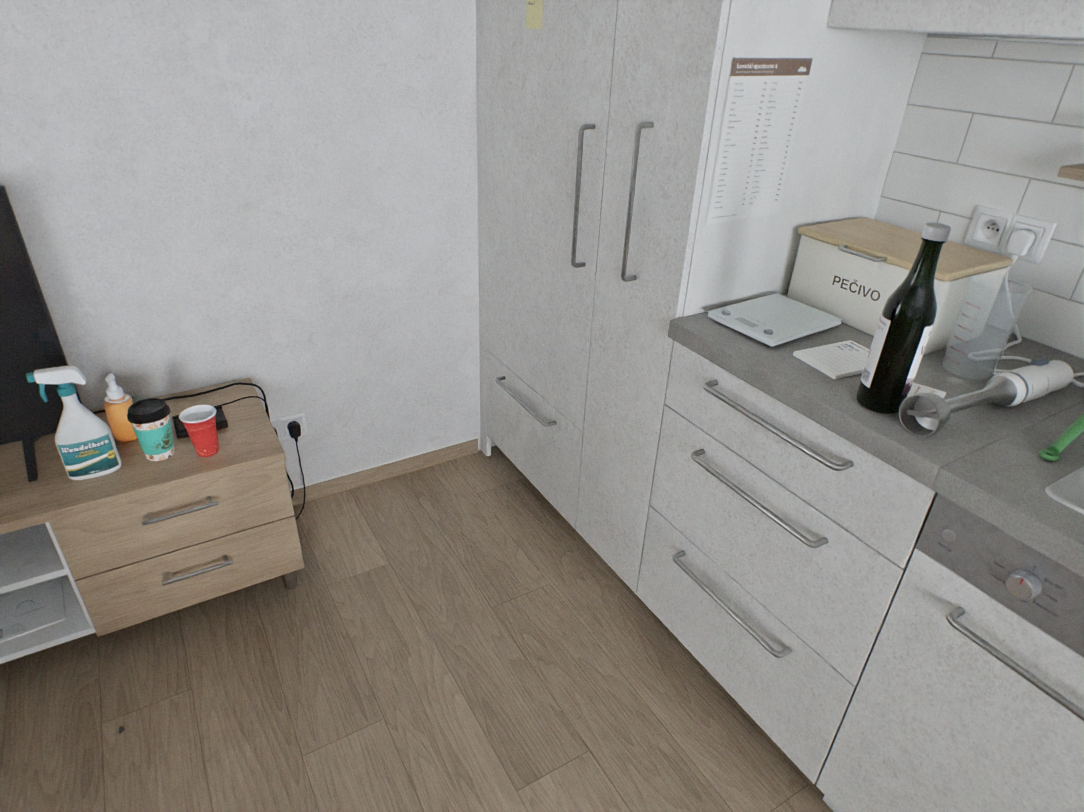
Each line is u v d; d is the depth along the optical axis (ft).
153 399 5.231
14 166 4.913
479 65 6.231
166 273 5.742
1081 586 2.826
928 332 3.366
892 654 3.746
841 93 4.496
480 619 6.107
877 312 4.418
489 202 6.678
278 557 5.930
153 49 5.019
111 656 5.628
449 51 6.108
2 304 4.675
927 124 4.791
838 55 4.328
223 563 5.547
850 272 4.520
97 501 4.839
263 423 5.790
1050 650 3.002
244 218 5.861
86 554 5.036
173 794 4.671
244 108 5.489
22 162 4.926
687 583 5.273
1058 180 4.197
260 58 5.390
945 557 3.328
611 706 5.385
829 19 4.135
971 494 3.081
